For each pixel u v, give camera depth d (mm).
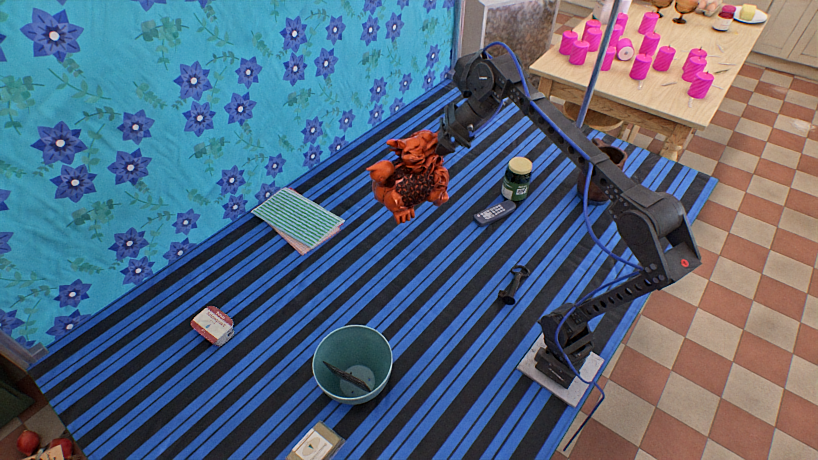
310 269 1391
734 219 2596
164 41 1088
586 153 797
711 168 2883
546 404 1116
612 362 2037
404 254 1426
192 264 1407
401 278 1366
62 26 924
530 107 888
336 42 1498
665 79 2136
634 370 2011
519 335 1239
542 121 871
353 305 1306
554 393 1125
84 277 1220
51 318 1204
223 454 1047
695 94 2022
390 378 1162
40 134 985
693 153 2981
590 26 2313
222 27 1180
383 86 1790
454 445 1056
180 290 1344
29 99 941
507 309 1293
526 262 1401
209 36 1165
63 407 1121
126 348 1223
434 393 1136
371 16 1562
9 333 1139
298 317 1281
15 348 1138
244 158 1438
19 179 996
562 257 1413
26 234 1059
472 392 1137
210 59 1197
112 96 1059
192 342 1233
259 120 1412
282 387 1149
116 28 999
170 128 1204
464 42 2783
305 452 1019
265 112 1415
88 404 1125
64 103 992
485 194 1598
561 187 1619
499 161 1714
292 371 1177
